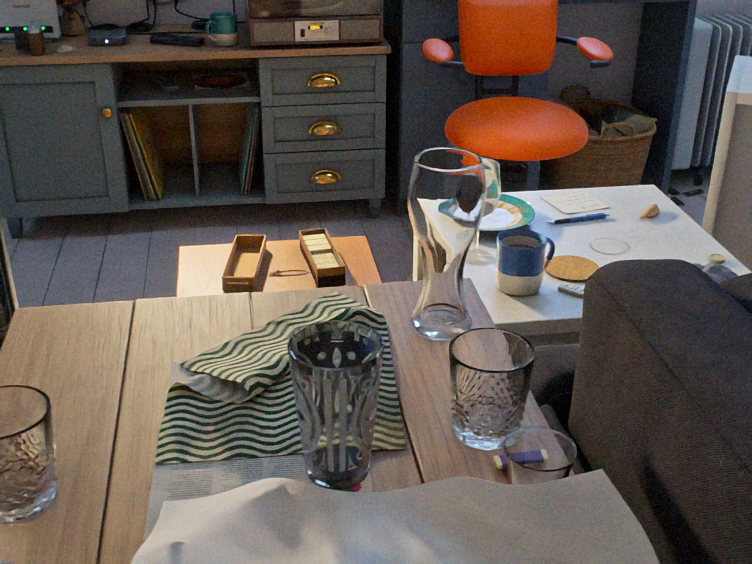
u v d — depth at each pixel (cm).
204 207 345.7
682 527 97.9
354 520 87.7
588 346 121.0
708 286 113.6
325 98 311.6
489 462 95.8
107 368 110.7
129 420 101.7
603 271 119.5
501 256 163.1
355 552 82.3
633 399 108.0
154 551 78.5
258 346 114.9
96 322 120.1
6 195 309.7
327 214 340.8
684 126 354.1
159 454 96.3
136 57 295.2
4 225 330.4
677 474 98.2
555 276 170.8
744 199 223.7
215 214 340.1
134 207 320.3
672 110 337.8
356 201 351.6
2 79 293.0
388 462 95.7
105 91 299.5
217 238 322.2
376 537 85.7
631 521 79.3
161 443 98.0
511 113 275.7
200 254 208.4
